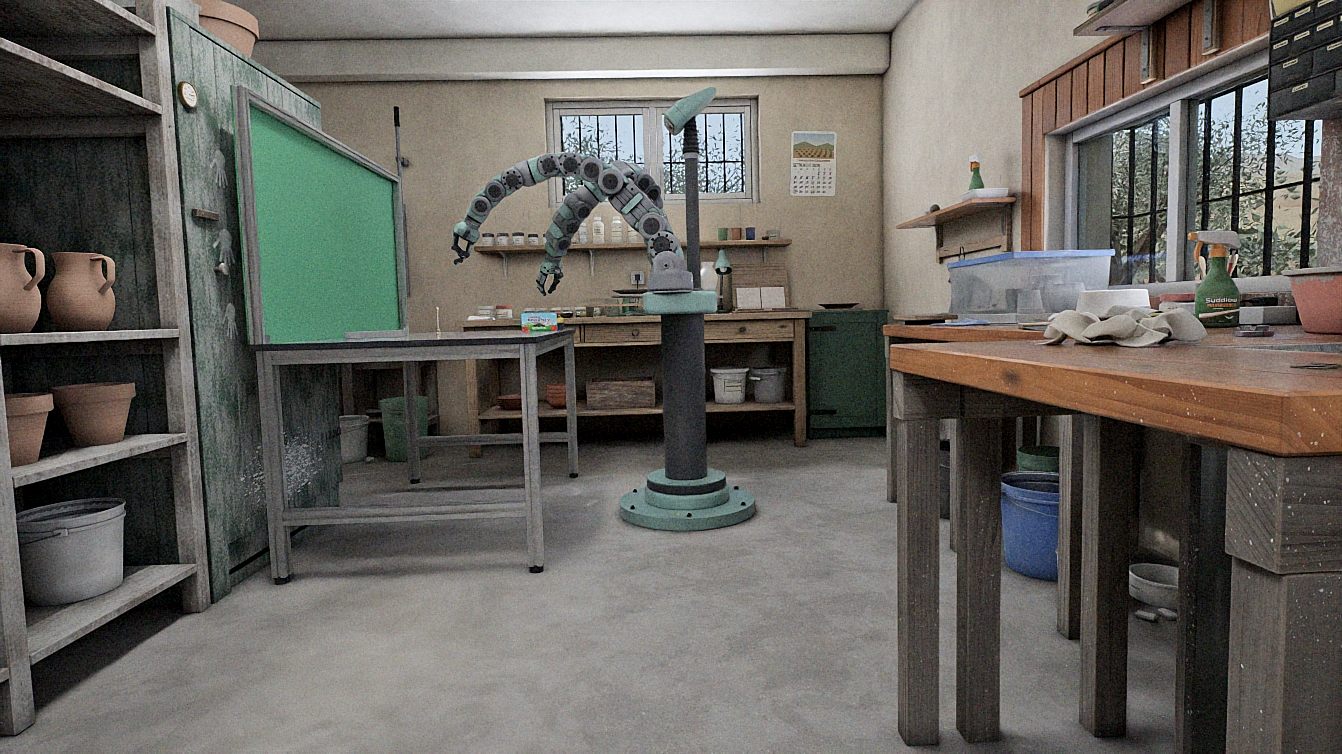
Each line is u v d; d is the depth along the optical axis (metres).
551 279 4.471
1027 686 1.403
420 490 3.159
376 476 3.470
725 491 2.652
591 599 1.891
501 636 1.685
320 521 2.051
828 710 1.337
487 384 4.503
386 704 1.399
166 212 1.793
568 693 1.422
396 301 3.220
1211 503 0.969
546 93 4.388
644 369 4.535
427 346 2.032
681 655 1.568
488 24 4.019
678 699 1.389
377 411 4.213
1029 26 2.763
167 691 1.471
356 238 2.780
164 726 1.342
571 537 2.428
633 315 4.032
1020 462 2.343
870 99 4.467
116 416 1.690
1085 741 1.222
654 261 2.384
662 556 2.213
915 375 1.174
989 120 3.102
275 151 2.170
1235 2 1.794
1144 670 1.452
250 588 2.035
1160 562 2.051
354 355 2.031
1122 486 1.202
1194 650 0.985
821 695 1.390
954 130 3.452
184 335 1.835
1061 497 1.603
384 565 2.198
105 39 1.762
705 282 4.059
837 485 3.051
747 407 3.910
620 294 3.991
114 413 1.683
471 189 4.413
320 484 2.564
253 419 2.143
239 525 2.054
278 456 2.035
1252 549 0.497
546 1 3.746
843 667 1.496
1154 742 1.214
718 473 2.737
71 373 1.871
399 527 2.600
